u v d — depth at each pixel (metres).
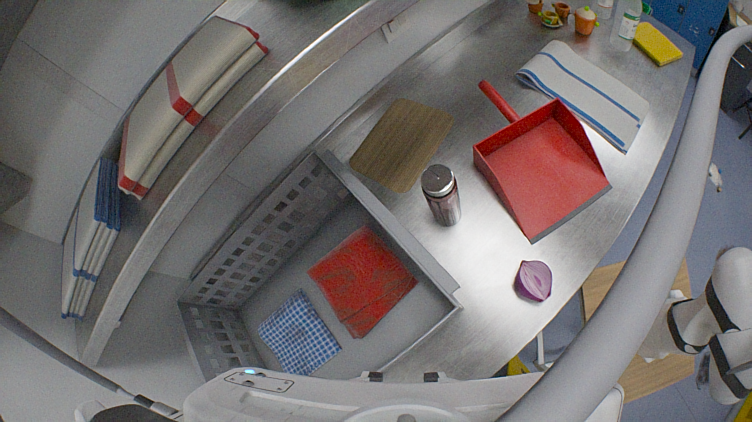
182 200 0.250
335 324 0.569
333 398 0.108
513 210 0.482
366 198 0.415
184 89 0.224
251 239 0.752
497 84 0.613
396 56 0.656
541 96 0.555
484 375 0.428
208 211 0.642
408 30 0.611
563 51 0.542
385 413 0.075
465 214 0.547
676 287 0.388
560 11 0.574
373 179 0.656
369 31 0.244
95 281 0.277
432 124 0.644
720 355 0.121
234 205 0.685
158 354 0.463
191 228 0.638
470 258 0.515
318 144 0.692
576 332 1.006
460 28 0.666
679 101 0.371
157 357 0.455
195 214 0.620
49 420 0.145
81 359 0.262
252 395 0.105
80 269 0.249
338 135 0.712
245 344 0.605
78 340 0.281
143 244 0.246
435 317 0.497
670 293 0.364
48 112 0.241
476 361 0.444
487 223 0.523
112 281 0.251
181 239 0.638
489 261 0.498
